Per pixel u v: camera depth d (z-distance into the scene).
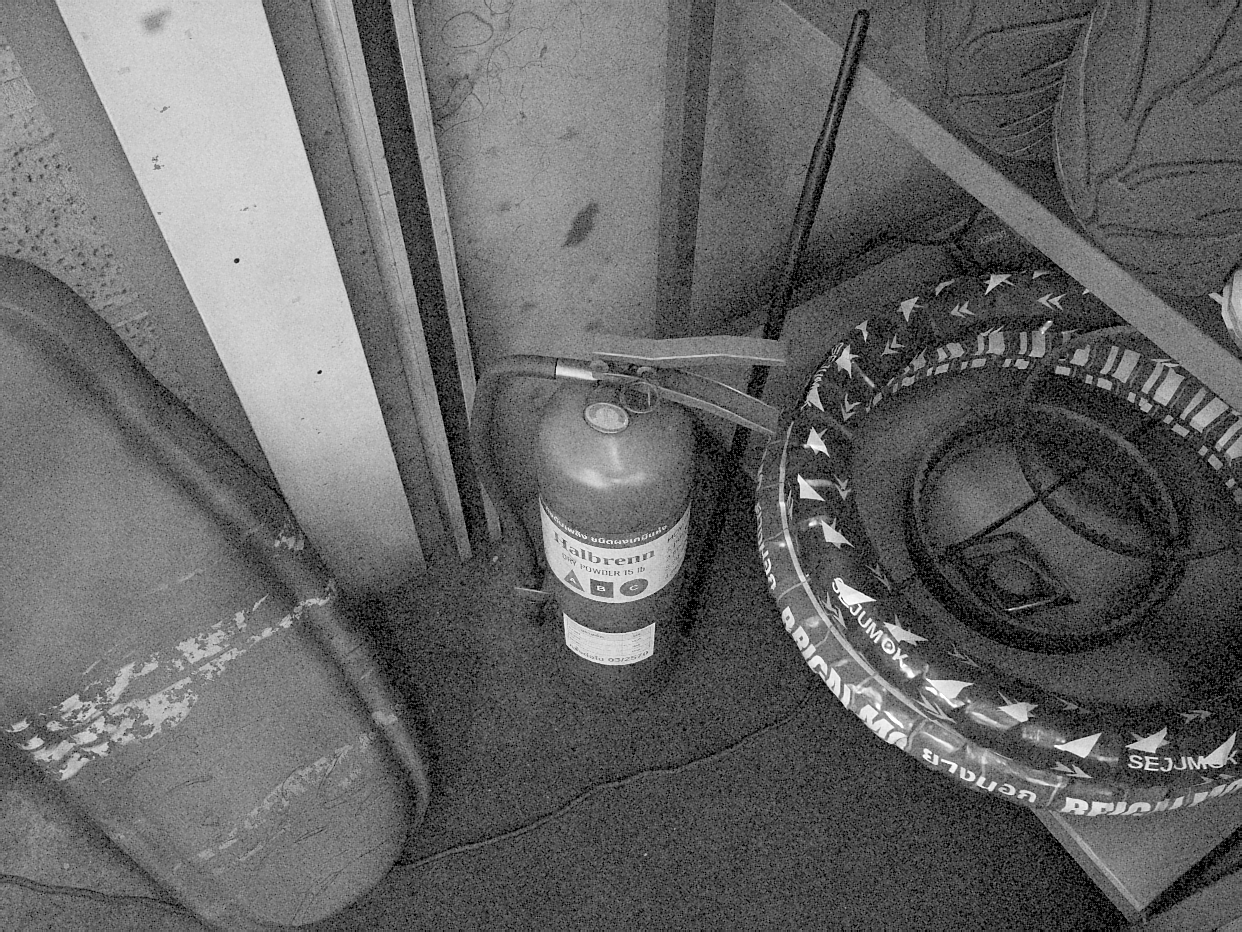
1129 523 1.121
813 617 0.985
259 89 0.771
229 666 1.047
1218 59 0.356
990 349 1.189
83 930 1.125
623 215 1.125
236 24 0.728
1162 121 0.391
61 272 0.802
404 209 0.964
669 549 0.979
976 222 1.309
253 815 1.069
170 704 1.029
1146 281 0.521
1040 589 1.048
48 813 1.192
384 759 1.120
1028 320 1.143
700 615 1.336
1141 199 0.433
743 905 1.146
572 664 1.179
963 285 1.133
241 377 0.956
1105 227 0.486
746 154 1.170
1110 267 0.623
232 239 0.848
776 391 1.214
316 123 0.848
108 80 0.706
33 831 1.181
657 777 1.222
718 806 1.204
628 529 0.914
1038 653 1.037
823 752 1.240
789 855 1.175
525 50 0.903
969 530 1.114
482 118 0.927
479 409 0.909
